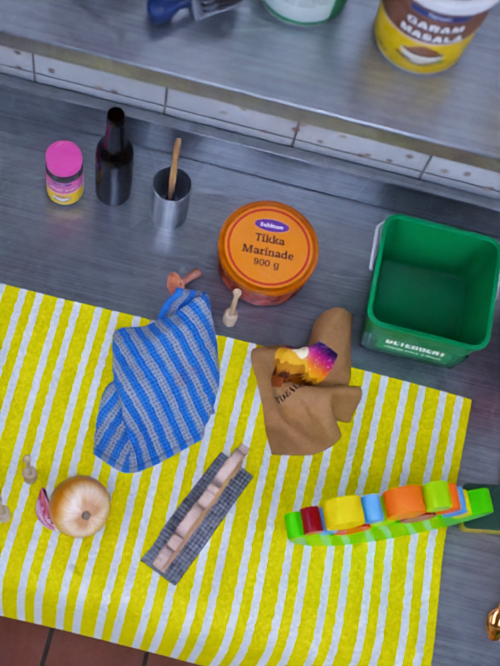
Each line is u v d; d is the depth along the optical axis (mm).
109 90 1755
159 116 1778
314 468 1694
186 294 1735
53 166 1694
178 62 1184
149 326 1722
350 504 1485
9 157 1813
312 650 1611
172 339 1701
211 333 1724
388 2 1152
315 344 1680
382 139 1205
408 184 1789
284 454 1673
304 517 1510
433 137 1189
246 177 1850
